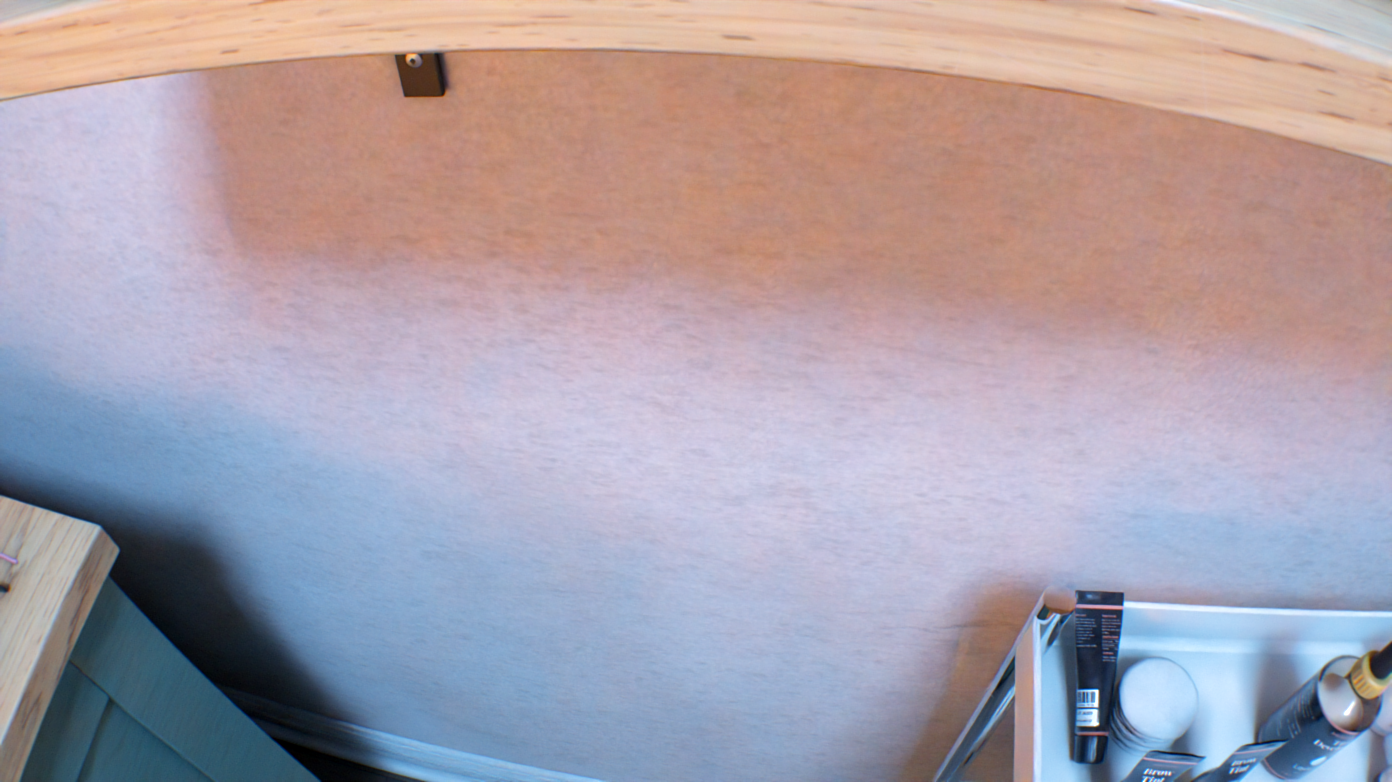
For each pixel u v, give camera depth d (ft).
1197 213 1.160
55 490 2.571
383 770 3.837
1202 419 1.464
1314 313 1.236
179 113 1.309
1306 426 1.423
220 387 1.889
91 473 2.391
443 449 1.905
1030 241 1.264
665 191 1.314
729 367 1.573
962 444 1.622
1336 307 1.216
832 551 1.950
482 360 1.665
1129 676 1.442
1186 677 1.428
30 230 1.585
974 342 1.433
